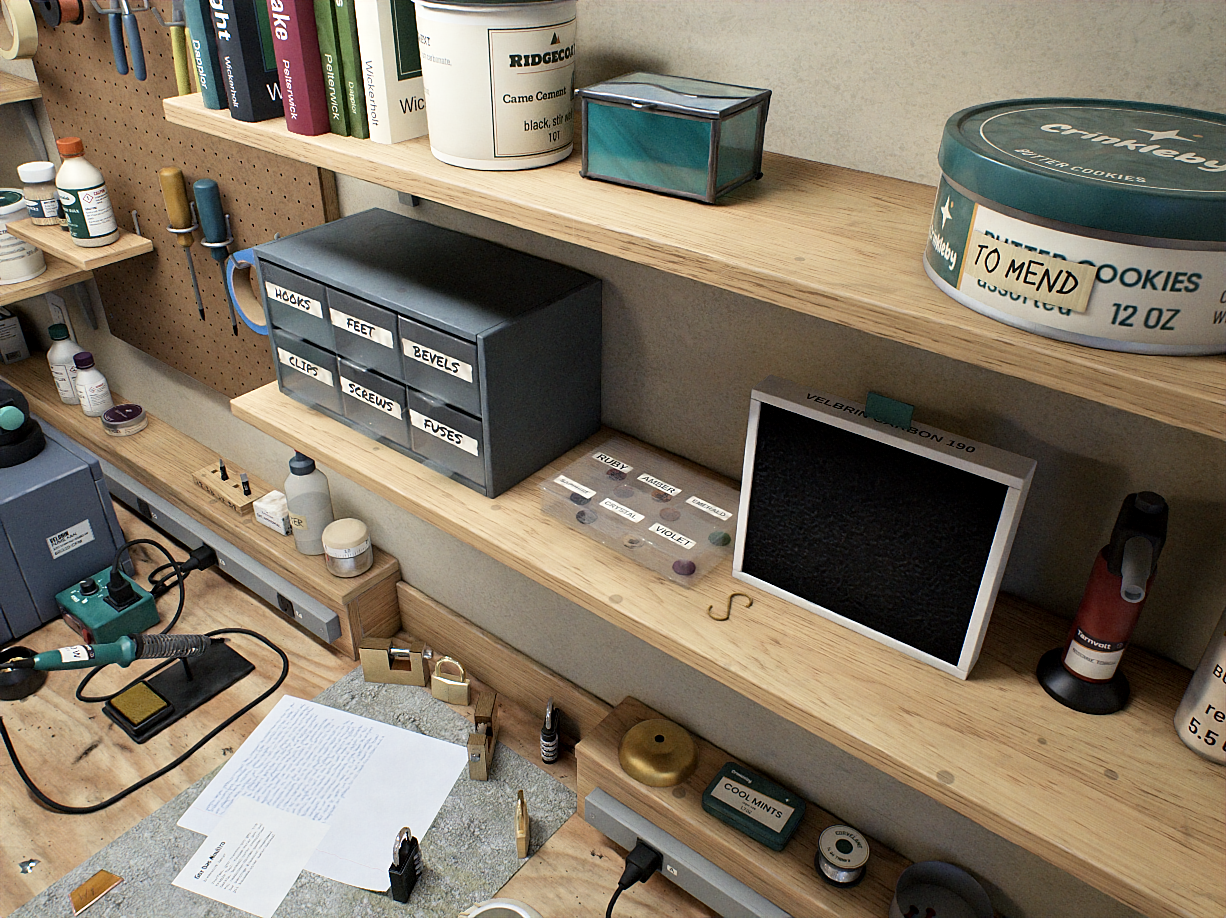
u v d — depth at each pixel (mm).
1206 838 586
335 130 760
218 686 1311
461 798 1174
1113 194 426
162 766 1211
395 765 1213
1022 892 901
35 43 1259
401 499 882
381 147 733
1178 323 448
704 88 648
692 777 1054
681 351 882
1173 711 670
